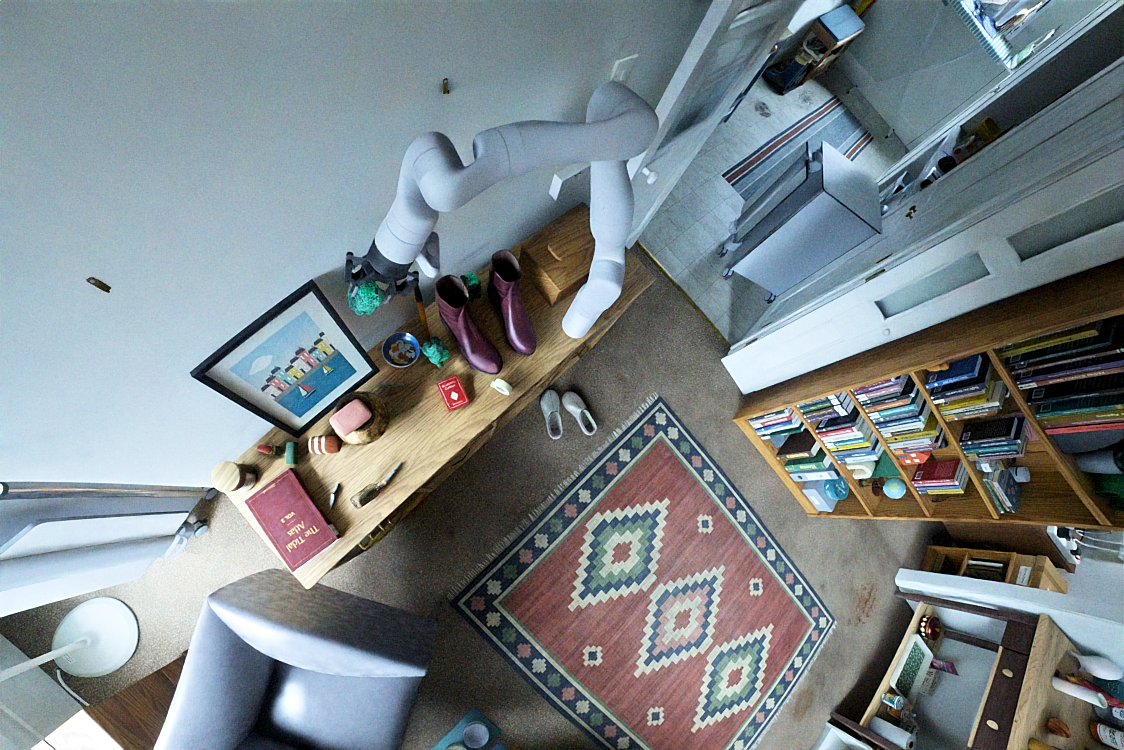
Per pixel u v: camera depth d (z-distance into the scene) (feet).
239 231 1.572
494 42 1.700
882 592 7.687
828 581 7.315
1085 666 4.991
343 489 3.181
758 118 9.500
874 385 4.514
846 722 6.418
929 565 8.026
